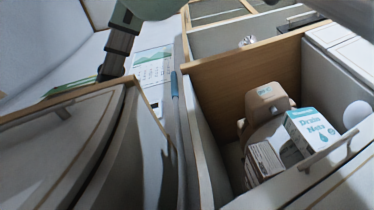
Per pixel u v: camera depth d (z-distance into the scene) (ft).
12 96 2.758
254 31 3.493
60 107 0.951
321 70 1.977
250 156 0.927
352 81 1.584
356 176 0.807
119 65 1.679
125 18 1.534
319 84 2.068
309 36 2.128
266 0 1.367
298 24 3.016
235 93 1.970
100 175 0.791
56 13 3.540
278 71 2.197
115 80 1.267
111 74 1.662
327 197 0.727
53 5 3.520
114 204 0.808
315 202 0.710
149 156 1.153
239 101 2.030
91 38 4.327
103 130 0.913
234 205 0.700
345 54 1.800
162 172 1.269
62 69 3.251
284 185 0.785
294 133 1.233
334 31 2.202
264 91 1.600
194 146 0.995
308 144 1.113
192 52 2.976
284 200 0.723
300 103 2.604
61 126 0.949
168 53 3.934
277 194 0.746
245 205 0.702
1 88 2.689
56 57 3.342
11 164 0.838
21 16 3.015
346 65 1.678
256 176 0.859
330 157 0.920
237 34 3.328
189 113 1.223
